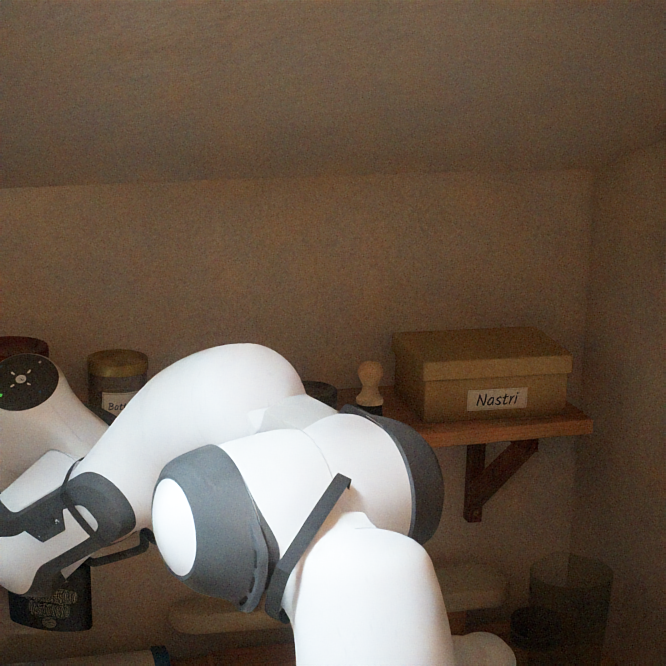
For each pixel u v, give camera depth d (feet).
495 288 7.558
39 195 6.838
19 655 7.324
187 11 4.463
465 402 7.033
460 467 7.736
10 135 5.796
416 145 6.662
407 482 4.028
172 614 7.162
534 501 7.901
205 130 6.032
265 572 3.781
